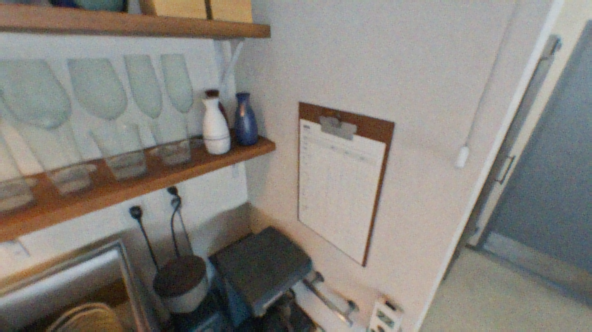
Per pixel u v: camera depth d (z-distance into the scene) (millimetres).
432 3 288
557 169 1768
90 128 511
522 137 1798
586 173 1666
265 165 722
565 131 1677
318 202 568
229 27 451
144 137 588
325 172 516
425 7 295
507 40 251
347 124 431
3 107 419
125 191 423
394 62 344
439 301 1858
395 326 475
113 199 414
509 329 1674
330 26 403
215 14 429
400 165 388
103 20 330
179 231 747
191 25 406
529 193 1933
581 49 1501
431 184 360
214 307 641
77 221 552
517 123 1308
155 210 671
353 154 443
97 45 474
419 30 308
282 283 573
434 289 488
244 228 946
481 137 294
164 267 614
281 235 717
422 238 400
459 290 1944
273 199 753
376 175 419
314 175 548
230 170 802
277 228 797
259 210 860
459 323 1710
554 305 1832
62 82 458
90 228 575
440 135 329
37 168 475
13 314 480
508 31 248
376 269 506
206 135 537
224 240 893
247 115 578
